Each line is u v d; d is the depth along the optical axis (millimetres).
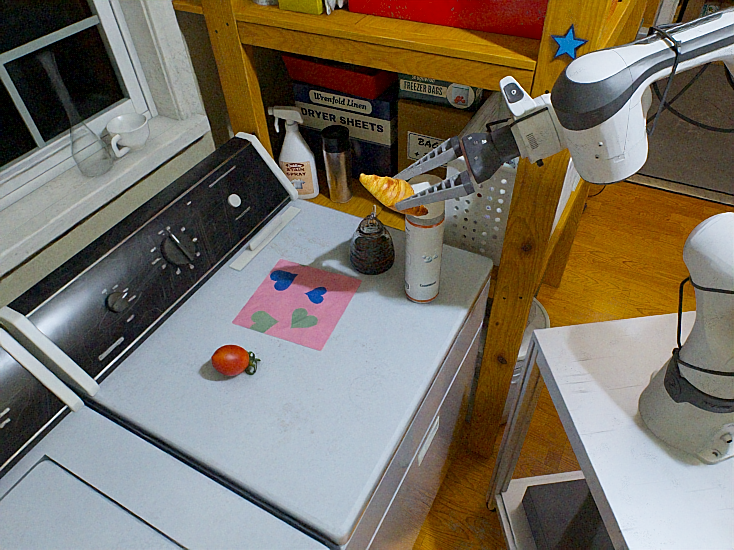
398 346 1017
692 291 2309
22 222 1057
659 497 844
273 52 1566
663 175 2925
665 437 905
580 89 623
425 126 1358
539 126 755
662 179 2897
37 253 1106
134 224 1075
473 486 1742
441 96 1304
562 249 2209
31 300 933
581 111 629
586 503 1443
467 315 1095
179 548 771
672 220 2652
